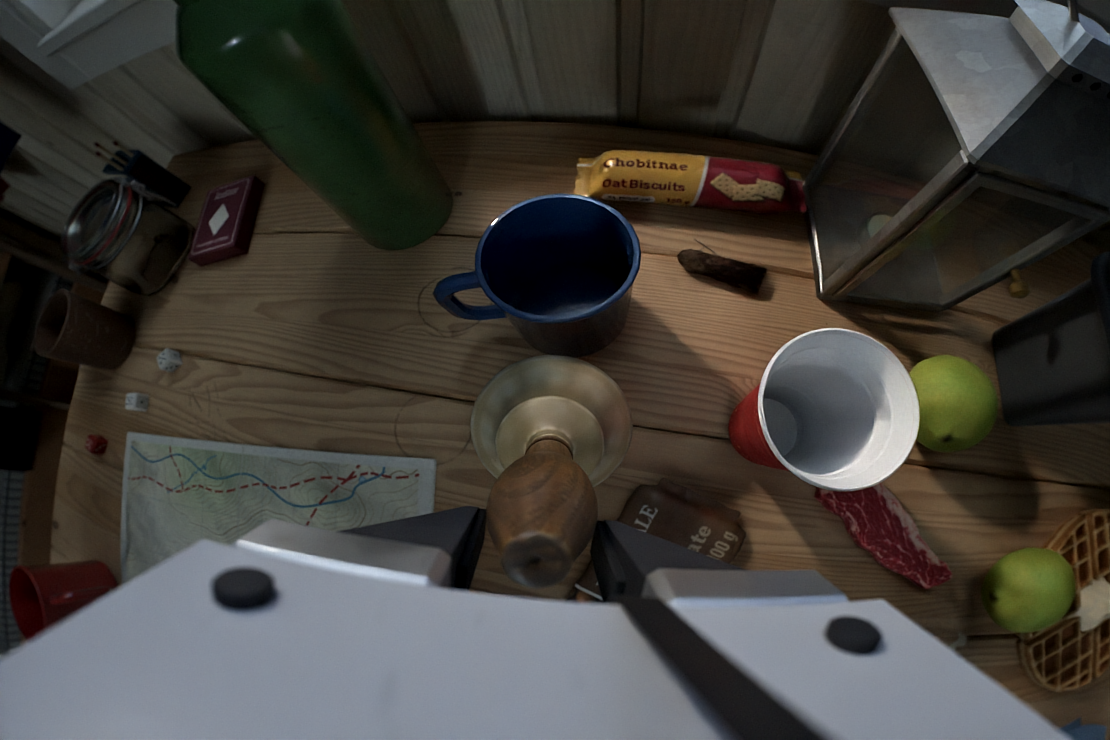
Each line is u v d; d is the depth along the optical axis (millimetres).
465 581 75
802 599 54
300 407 318
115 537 317
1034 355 224
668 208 319
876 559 251
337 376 320
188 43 120
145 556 306
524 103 355
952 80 122
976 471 260
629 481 284
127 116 351
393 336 321
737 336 295
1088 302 169
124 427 337
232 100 157
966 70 117
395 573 51
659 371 296
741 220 312
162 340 350
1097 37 69
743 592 56
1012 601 196
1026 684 213
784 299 297
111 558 313
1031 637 209
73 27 182
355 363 320
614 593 76
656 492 272
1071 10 69
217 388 331
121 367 352
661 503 270
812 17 204
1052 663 204
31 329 772
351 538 58
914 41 132
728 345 295
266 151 383
